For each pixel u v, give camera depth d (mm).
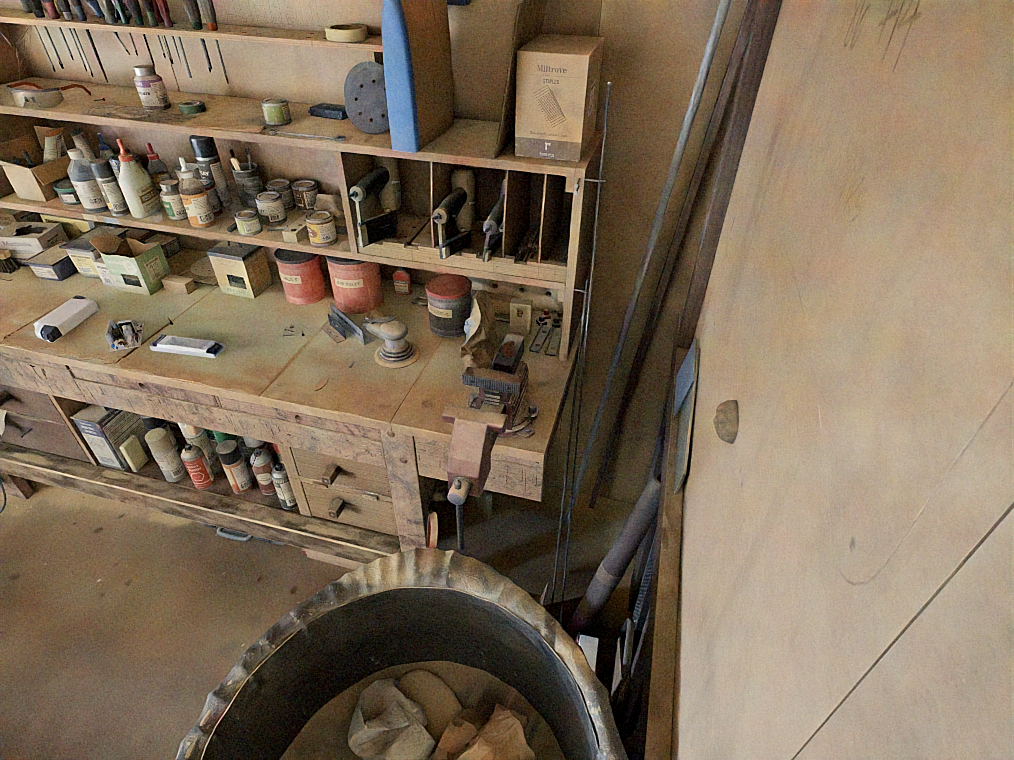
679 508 1181
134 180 1662
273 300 1832
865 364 400
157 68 1710
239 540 2111
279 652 898
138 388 1658
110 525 2206
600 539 2182
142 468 2062
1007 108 287
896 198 400
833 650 370
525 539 2178
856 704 329
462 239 1529
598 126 1488
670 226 1596
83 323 1720
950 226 320
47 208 1766
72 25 1564
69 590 1998
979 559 246
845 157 530
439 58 1359
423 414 1433
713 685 665
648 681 934
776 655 473
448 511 2274
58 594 1987
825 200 568
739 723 541
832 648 372
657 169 1514
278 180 1770
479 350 1501
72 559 2091
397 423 1407
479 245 1616
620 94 1430
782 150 828
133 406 1711
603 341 1882
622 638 1634
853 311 440
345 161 1426
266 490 1961
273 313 1775
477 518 2250
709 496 905
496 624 992
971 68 330
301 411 1470
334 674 1045
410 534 1737
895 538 318
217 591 2001
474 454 1129
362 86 1443
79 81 1805
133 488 1986
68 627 1898
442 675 1116
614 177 1555
